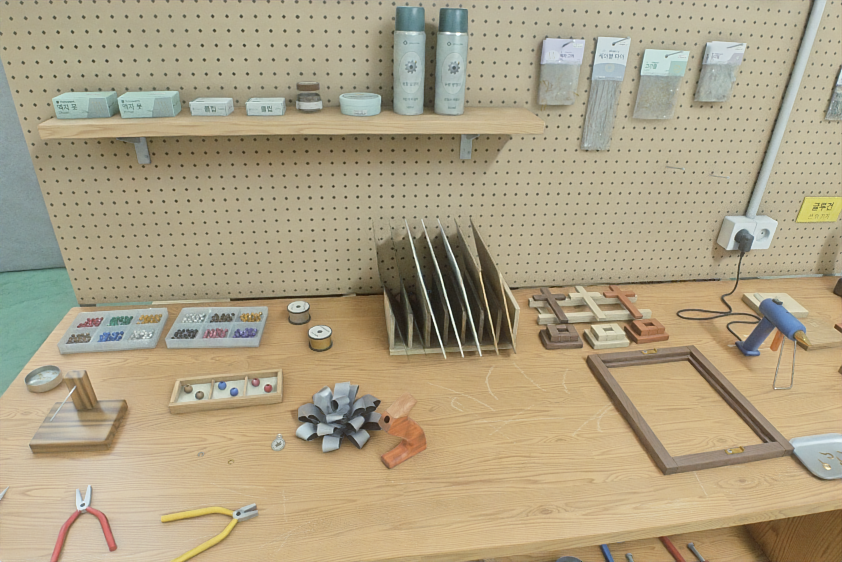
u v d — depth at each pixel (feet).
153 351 3.431
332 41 3.228
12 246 9.659
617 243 4.240
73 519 2.306
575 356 3.541
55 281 9.646
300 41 3.203
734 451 2.737
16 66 3.039
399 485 2.581
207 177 3.538
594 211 4.067
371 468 2.667
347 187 3.708
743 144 3.950
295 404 3.053
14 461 2.591
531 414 3.045
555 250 4.194
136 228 3.643
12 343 7.957
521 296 4.207
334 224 3.833
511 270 4.231
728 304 4.161
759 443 2.880
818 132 3.983
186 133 2.976
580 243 4.193
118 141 3.341
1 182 9.081
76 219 3.551
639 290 4.354
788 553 3.435
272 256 3.891
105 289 3.837
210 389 3.063
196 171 3.508
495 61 3.418
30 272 9.909
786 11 3.488
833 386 3.326
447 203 3.871
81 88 3.154
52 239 9.784
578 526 2.405
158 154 3.417
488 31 3.320
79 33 3.006
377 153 3.617
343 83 3.361
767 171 4.010
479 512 2.459
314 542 2.295
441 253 4.070
